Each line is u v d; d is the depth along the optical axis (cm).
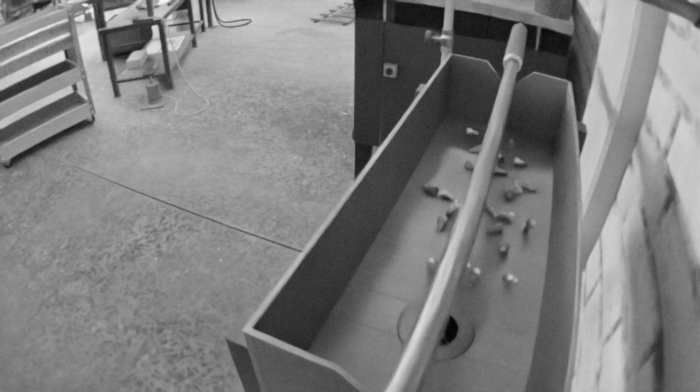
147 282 142.2
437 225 44.5
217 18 388.8
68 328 123.3
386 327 34.6
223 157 205.6
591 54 114.2
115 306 132.7
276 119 235.2
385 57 132.1
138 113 250.0
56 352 114.9
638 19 49.4
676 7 24.8
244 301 136.7
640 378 33.6
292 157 204.2
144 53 290.3
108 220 169.0
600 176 66.7
